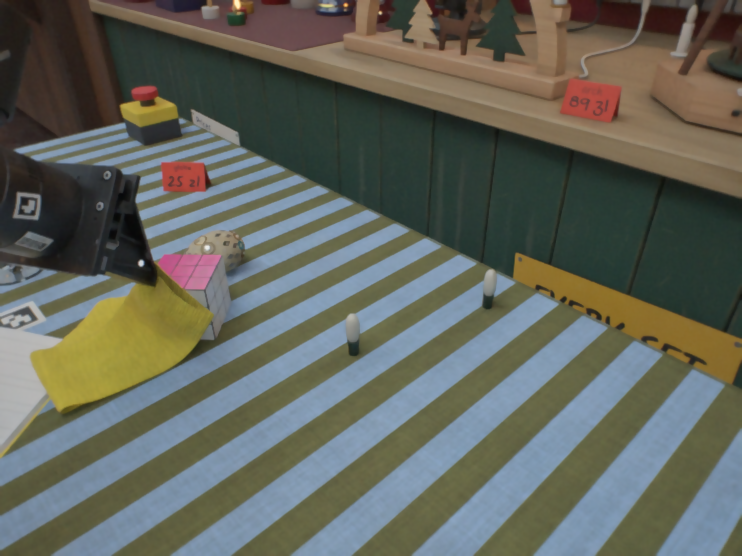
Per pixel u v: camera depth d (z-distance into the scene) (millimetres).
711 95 607
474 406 444
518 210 778
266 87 1110
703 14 993
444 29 834
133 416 440
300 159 1123
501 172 774
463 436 419
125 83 1628
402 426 428
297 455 407
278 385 466
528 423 429
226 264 585
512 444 412
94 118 2666
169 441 419
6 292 582
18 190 324
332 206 735
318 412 441
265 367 484
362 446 413
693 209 605
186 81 1349
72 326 534
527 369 477
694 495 376
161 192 777
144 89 919
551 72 722
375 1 923
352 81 882
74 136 967
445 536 354
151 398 456
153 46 1401
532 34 1060
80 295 576
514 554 344
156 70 1442
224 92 1236
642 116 663
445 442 415
